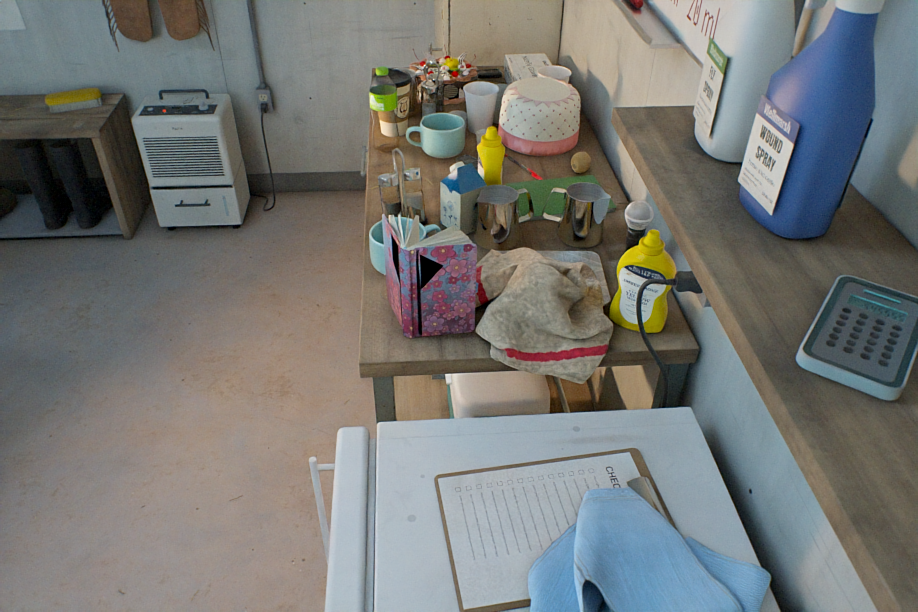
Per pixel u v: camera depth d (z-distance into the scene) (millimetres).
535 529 1043
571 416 1218
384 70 1710
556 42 2334
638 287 1255
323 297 2835
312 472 1196
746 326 635
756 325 636
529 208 1539
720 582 974
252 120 3222
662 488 1106
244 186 3245
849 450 528
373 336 1292
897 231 755
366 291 1392
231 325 2699
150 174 2995
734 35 793
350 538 1037
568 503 1078
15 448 2239
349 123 3265
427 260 1193
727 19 812
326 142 3312
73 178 2969
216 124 2886
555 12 2277
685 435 1189
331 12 2968
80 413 2354
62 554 1961
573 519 1056
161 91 2965
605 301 1347
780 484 1030
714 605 920
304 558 1960
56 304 2782
